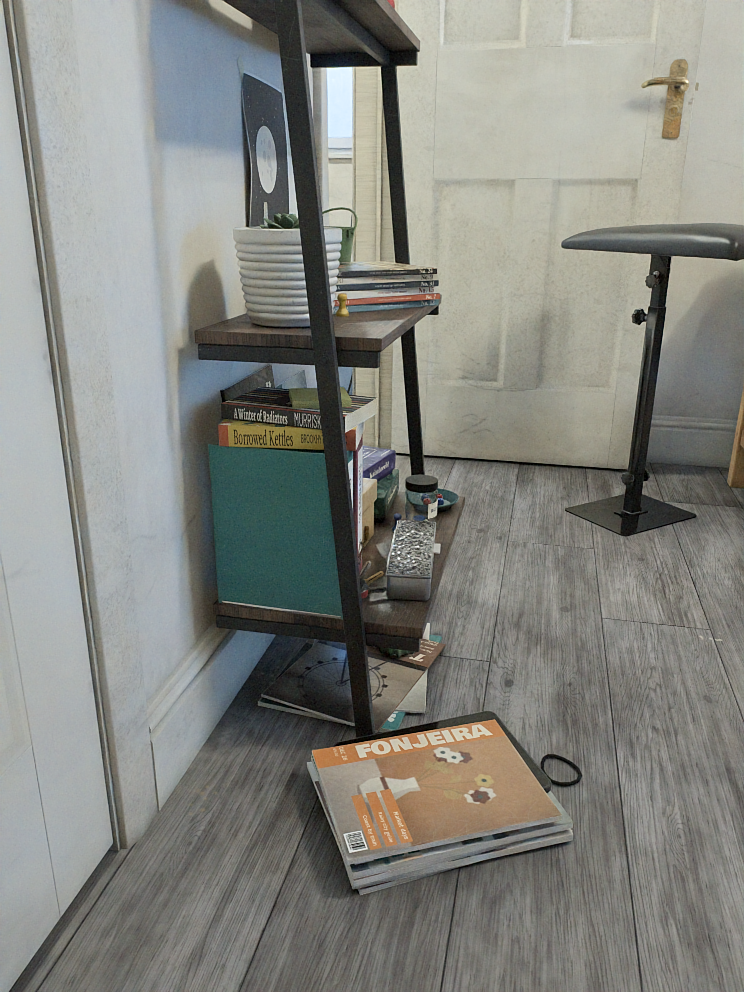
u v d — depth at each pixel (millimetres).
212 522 1142
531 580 1641
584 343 2231
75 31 735
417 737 1075
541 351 2268
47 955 814
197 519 1090
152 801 987
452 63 2068
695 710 1220
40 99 676
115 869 919
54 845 815
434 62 2076
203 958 812
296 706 1199
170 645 1038
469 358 2316
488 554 1763
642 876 916
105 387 804
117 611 864
